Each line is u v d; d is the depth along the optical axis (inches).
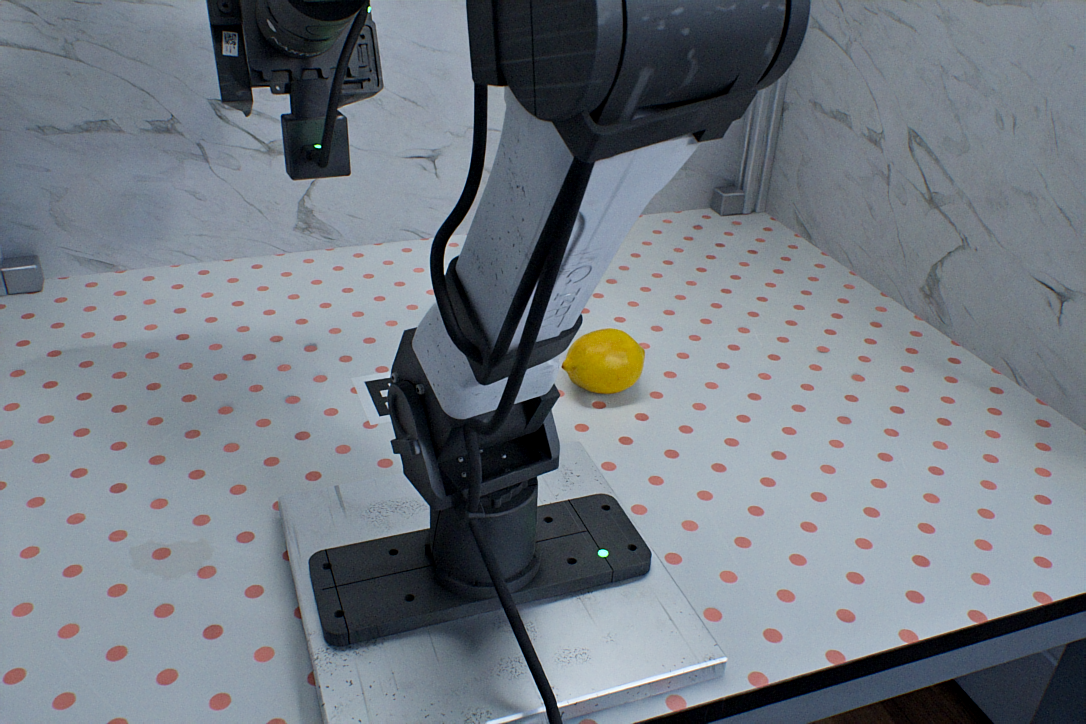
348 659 20.39
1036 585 23.99
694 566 24.12
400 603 21.31
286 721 19.68
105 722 19.50
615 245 15.95
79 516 24.88
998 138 31.66
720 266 39.75
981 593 23.67
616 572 22.55
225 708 19.90
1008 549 25.13
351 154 38.15
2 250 35.41
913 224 35.99
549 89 12.22
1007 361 32.68
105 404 29.35
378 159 38.64
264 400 29.87
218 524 24.81
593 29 11.13
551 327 17.37
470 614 21.55
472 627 21.30
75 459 26.94
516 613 19.55
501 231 16.02
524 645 19.32
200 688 20.32
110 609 22.15
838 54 38.61
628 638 21.19
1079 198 29.11
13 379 30.37
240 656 21.10
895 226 36.93
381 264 38.70
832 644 22.05
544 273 14.42
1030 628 24.60
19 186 34.53
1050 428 30.16
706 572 23.95
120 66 33.72
